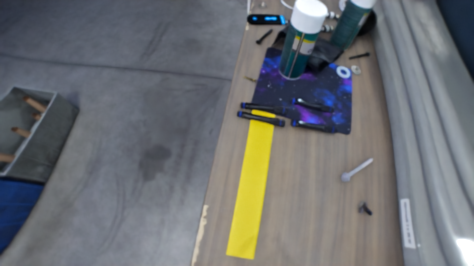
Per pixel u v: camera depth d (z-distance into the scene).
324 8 0.340
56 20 2.016
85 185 1.272
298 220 0.374
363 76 0.514
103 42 1.832
